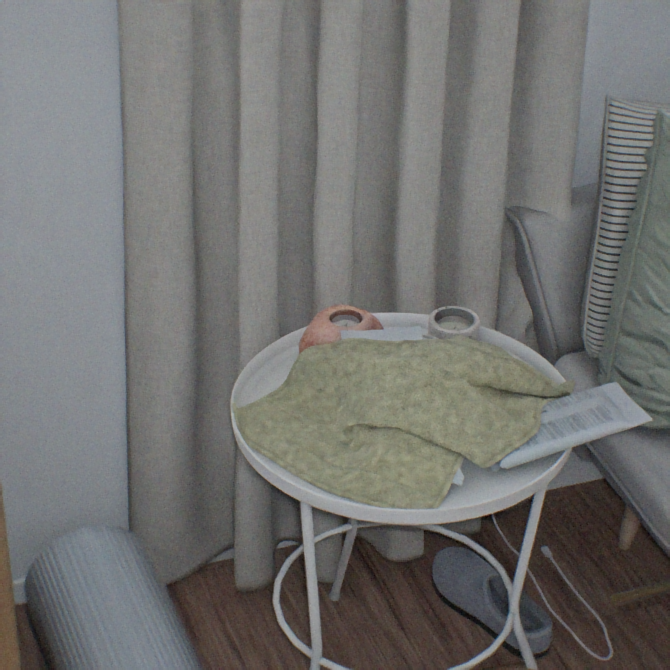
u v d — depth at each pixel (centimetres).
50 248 228.8
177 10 206.0
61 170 223.3
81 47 215.2
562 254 244.2
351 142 219.2
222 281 239.2
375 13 221.4
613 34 242.8
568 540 274.2
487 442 204.2
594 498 283.9
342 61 212.6
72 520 254.4
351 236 227.0
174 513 250.7
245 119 213.6
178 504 250.3
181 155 217.5
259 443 209.4
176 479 247.4
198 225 230.9
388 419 203.8
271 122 214.9
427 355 210.0
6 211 223.6
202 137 225.5
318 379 214.6
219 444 254.7
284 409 215.9
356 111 217.2
